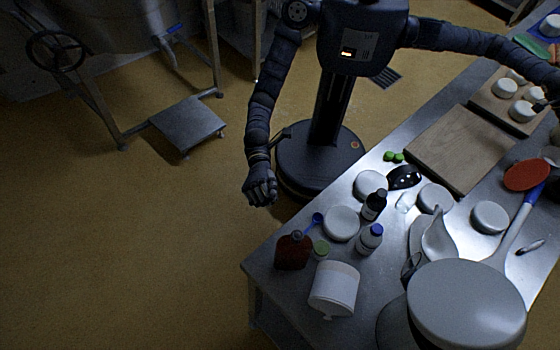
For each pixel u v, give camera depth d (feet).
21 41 6.853
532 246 3.757
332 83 5.482
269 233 6.564
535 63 4.054
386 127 8.411
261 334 5.652
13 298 5.563
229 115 7.955
